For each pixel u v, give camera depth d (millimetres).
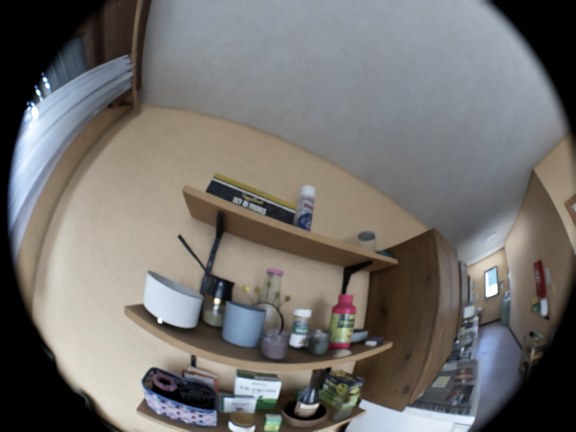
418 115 471
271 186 628
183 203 443
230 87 536
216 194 352
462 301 558
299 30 268
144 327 91
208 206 343
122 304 165
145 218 347
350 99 538
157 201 393
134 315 90
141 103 459
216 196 350
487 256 1878
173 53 244
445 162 609
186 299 183
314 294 502
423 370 127
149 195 382
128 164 352
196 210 378
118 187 300
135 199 342
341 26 218
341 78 457
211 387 144
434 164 663
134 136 396
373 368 301
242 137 685
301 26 248
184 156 510
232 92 563
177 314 157
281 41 325
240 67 440
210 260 404
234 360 140
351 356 207
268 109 652
